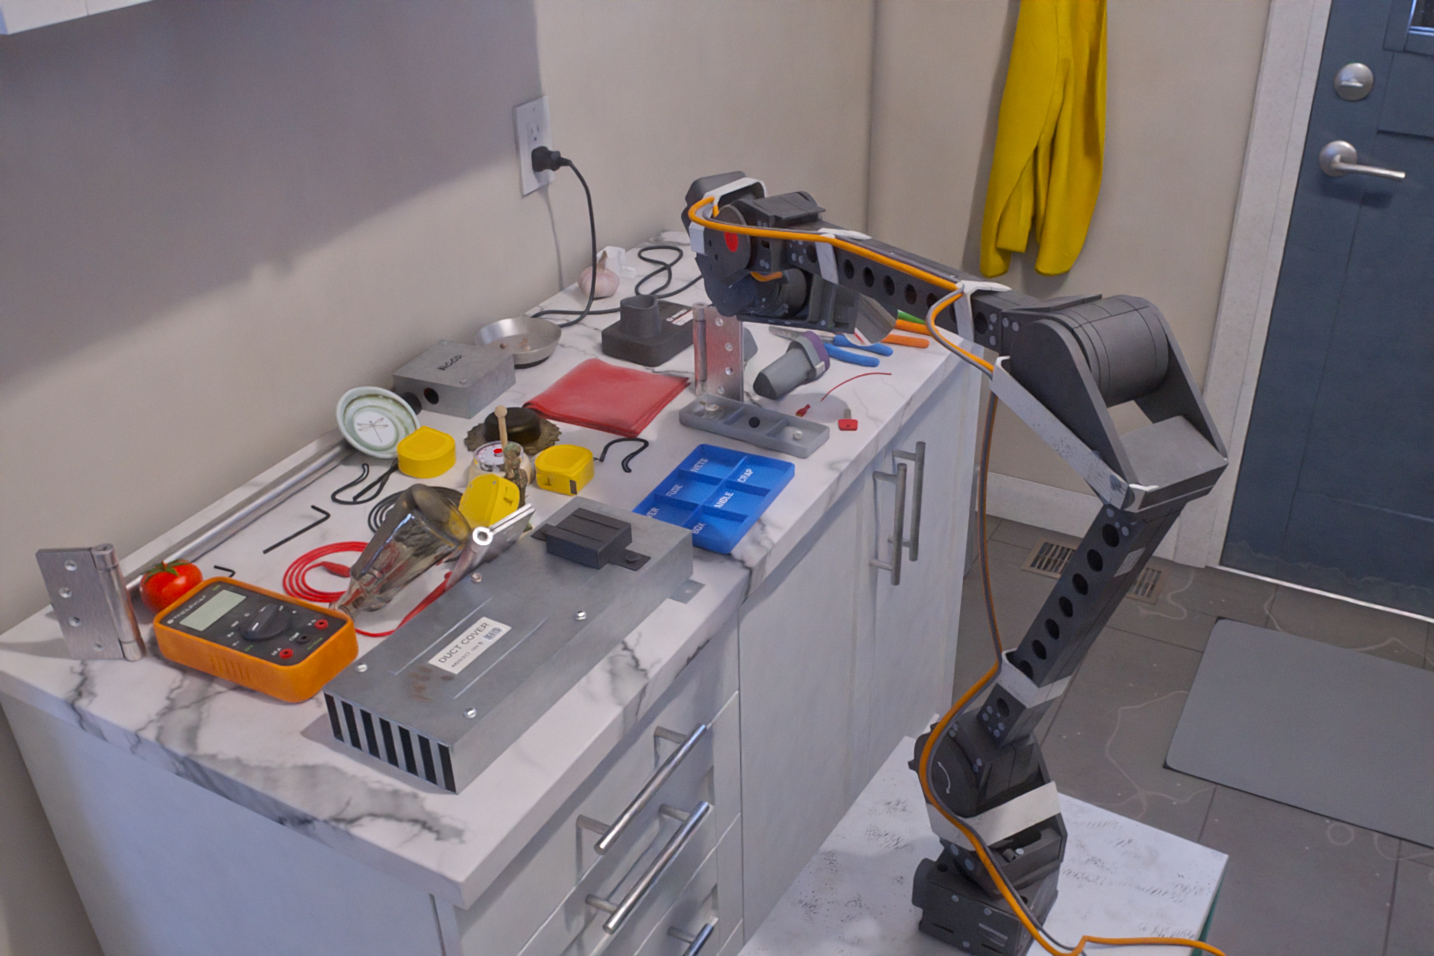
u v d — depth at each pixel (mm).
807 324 1266
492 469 1366
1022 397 821
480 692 1016
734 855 1466
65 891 1299
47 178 1102
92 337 1182
